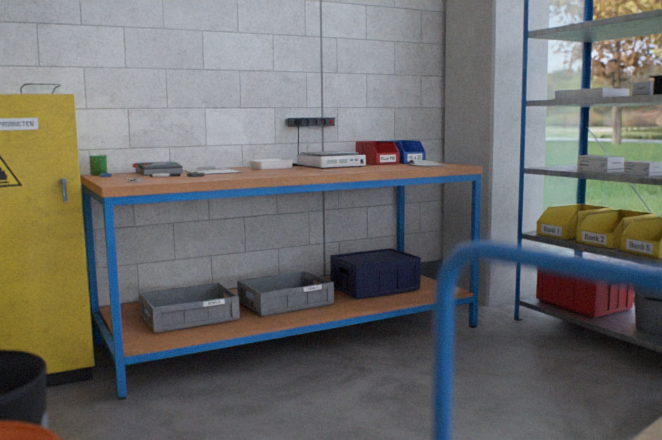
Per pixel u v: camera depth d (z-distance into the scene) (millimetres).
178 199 2568
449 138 3979
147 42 3149
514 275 3869
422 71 3940
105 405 2517
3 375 1764
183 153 3310
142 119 3188
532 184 3838
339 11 3619
